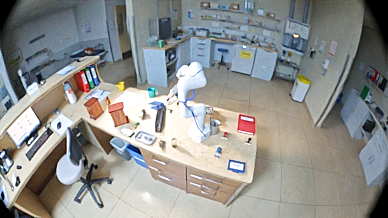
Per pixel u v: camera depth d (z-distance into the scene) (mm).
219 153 917
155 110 1347
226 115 1305
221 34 3583
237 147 1028
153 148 1015
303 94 2711
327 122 2324
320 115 1994
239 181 843
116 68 4210
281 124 2312
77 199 1149
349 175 1270
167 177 1302
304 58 2984
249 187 1489
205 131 1052
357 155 1511
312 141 1959
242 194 1428
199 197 1425
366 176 1068
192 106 937
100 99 1487
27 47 2331
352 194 996
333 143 1861
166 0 2911
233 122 1234
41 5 1453
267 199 1341
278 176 1559
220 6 3138
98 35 3980
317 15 2011
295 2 2376
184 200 1396
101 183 1453
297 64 3406
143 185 1509
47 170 1259
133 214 1221
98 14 3431
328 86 1813
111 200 1307
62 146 1544
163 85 3196
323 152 1748
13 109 711
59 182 1310
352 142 1790
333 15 1369
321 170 1502
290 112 2581
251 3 2940
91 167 1494
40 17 2326
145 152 1125
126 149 1633
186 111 898
